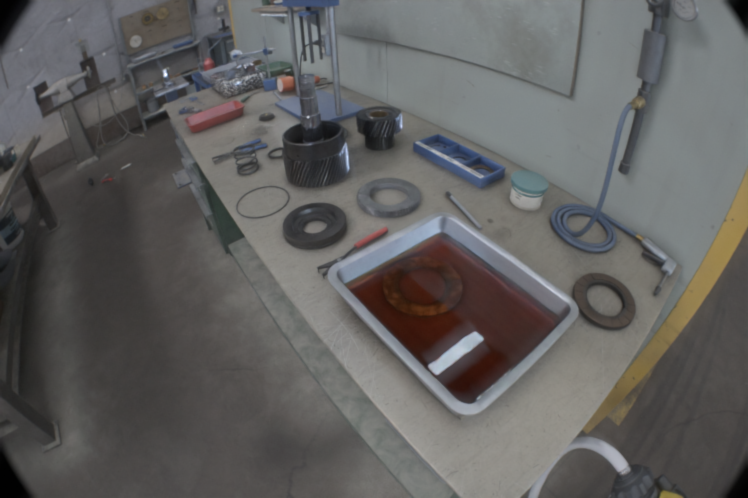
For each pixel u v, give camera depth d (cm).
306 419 134.8
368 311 57.7
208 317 173.3
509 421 48.9
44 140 316.4
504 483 41.8
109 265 203.6
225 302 180.7
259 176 102.7
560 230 79.1
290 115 137.2
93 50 306.8
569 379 53.0
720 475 87.6
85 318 169.6
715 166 54.3
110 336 161.5
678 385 127.7
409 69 122.9
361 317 63.1
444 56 107.2
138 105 359.5
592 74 71.5
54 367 142.1
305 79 83.4
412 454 107.0
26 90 268.2
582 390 51.1
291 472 117.8
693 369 131.9
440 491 96.8
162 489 106.3
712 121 50.9
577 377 53.1
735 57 39.6
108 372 144.8
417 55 116.4
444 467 44.5
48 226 234.3
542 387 52.6
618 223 80.7
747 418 102.2
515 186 84.6
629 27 57.3
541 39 76.1
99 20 290.1
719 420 107.6
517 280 64.8
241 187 98.8
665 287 65.5
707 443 101.6
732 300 159.1
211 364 152.9
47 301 178.1
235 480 113.6
